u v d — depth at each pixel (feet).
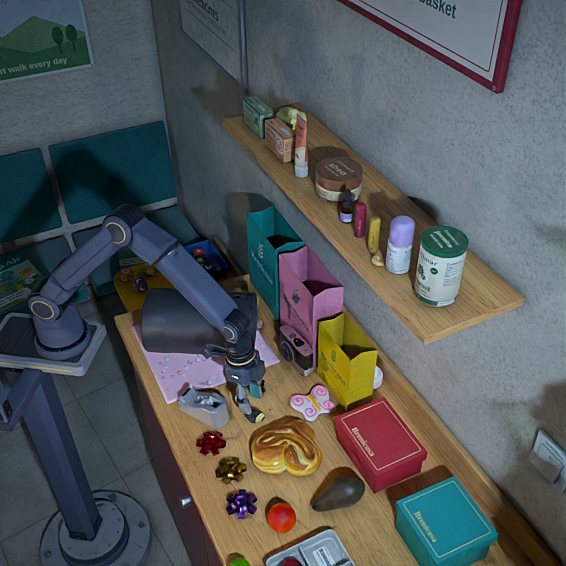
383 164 4.594
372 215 4.247
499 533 4.443
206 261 8.757
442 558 4.011
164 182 9.758
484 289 3.700
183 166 9.446
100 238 4.441
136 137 9.279
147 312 5.365
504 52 3.207
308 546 4.361
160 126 9.363
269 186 6.660
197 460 4.886
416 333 3.491
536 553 4.209
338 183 4.223
